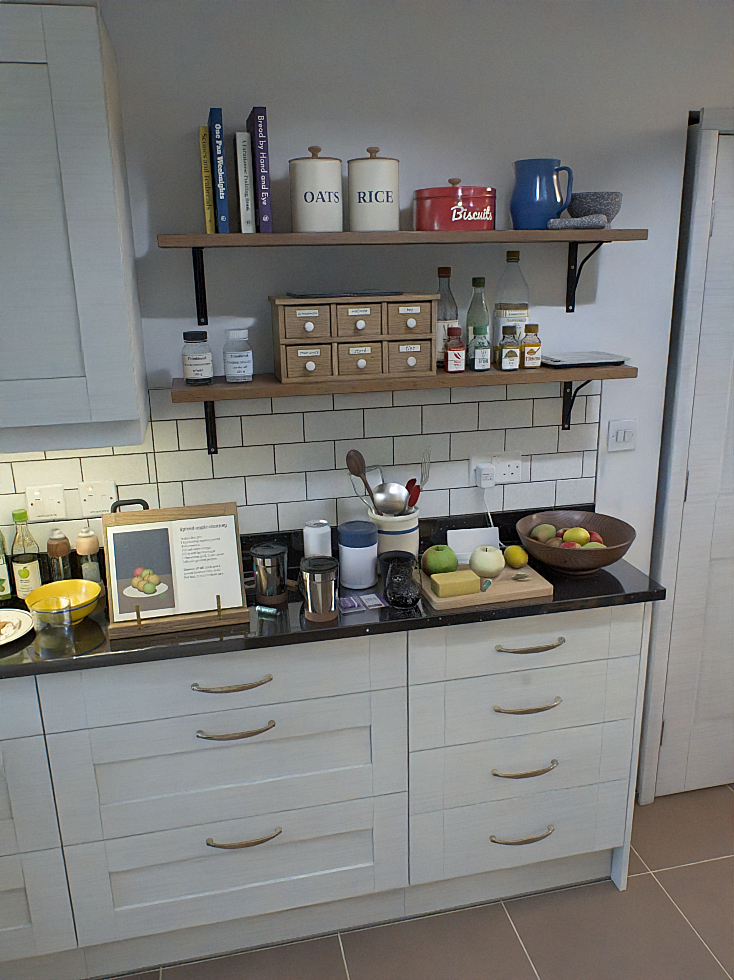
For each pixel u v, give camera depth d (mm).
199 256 1711
